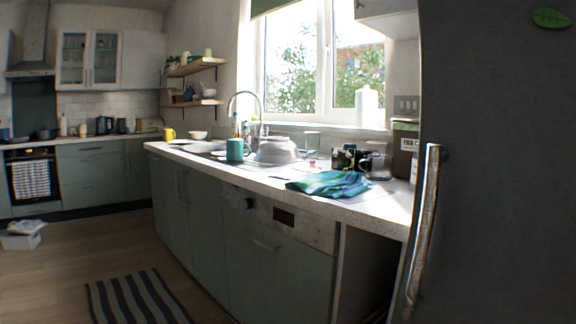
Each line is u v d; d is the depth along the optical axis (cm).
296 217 82.5
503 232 32.8
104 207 277.9
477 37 33.3
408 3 73.0
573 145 24.5
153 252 211.3
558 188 26.4
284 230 87.3
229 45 211.1
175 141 196.7
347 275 76.0
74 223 246.9
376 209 62.1
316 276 78.5
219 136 228.5
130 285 160.0
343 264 73.6
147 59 308.4
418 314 43.8
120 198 284.9
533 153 29.1
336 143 139.9
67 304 126.1
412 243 44.9
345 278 75.6
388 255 93.0
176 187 147.6
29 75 206.9
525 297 29.3
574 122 24.2
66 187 241.5
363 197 71.3
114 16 295.4
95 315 122.8
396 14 78.6
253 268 104.0
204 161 122.6
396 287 60.7
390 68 115.1
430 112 41.0
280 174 95.5
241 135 184.7
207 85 243.3
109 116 313.1
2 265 142.2
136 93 334.0
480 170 35.5
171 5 314.4
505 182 32.6
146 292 155.5
